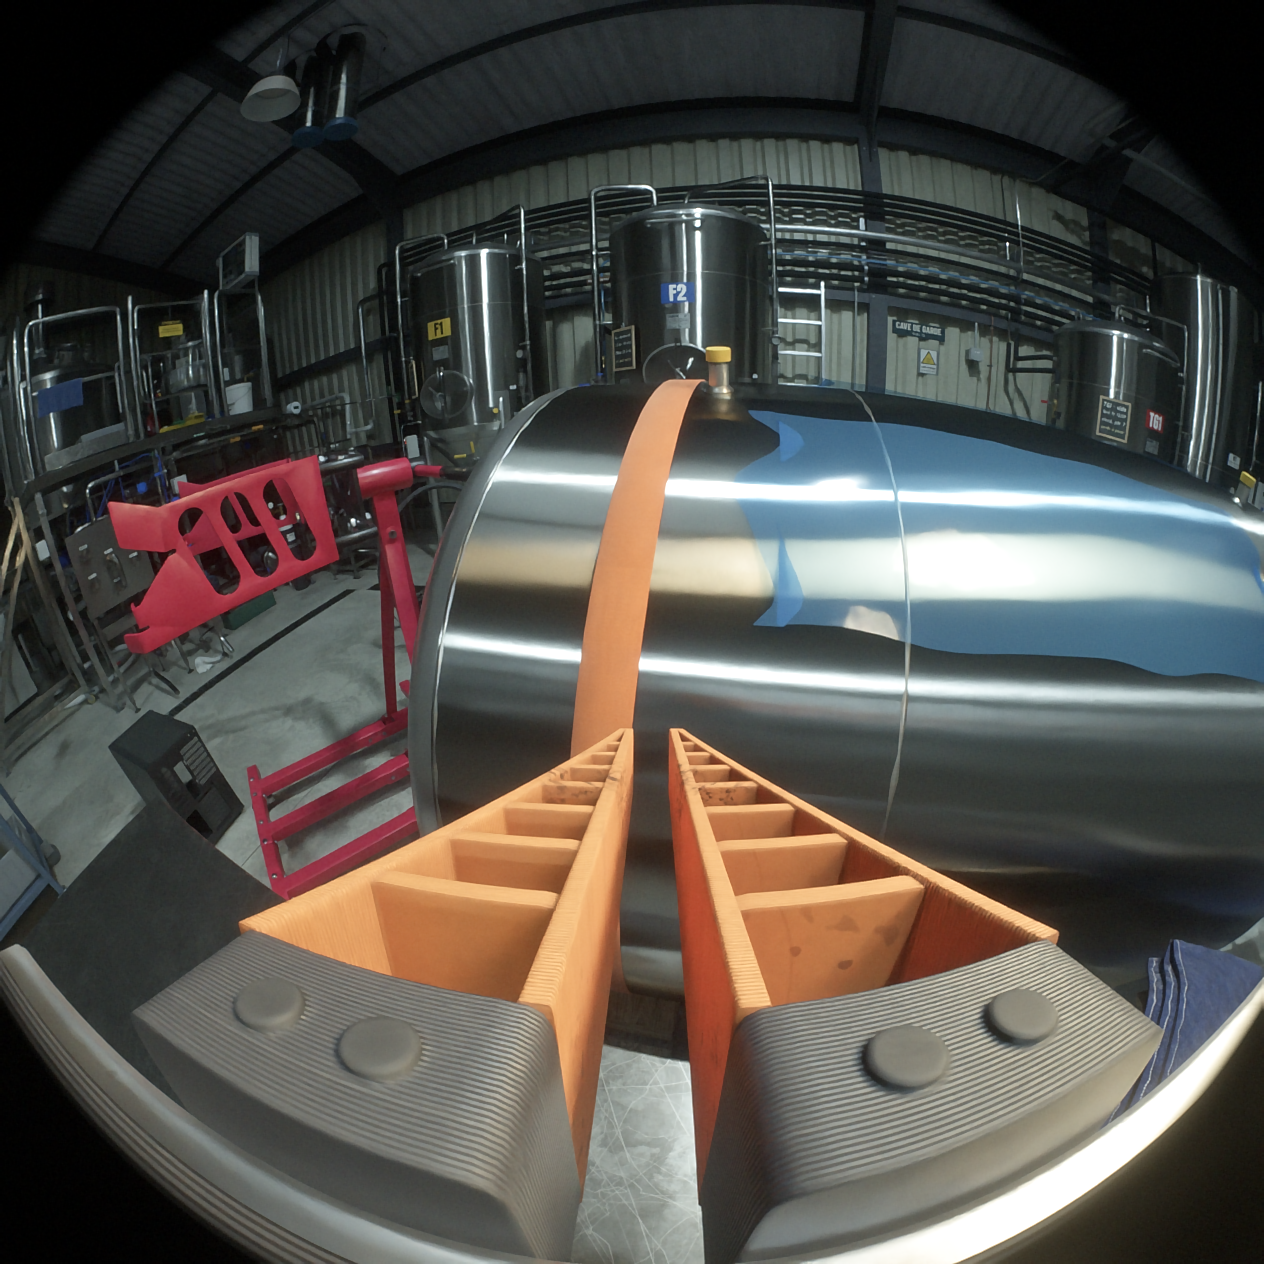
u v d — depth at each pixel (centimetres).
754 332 245.5
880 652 31.8
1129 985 57.5
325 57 113.8
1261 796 17.4
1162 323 156.5
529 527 41.1
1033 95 98.9
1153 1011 11.9
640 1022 68.6
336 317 404.8
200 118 108.7
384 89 172.4
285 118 151.7
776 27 131.4
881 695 31.3
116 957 18.2
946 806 29.3
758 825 5.7
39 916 59.1
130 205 152.0
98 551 154.5
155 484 191.7
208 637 268.4
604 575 37.6
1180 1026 8.9
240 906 27.8
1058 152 142.5
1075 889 26.1
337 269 374.8
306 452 506.9
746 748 33.2
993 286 250.4
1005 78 97.8
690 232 205.5
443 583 41.3
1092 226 170.1
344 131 162.2
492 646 38.8
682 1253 9.7
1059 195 159.3
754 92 208.5
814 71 169.0
